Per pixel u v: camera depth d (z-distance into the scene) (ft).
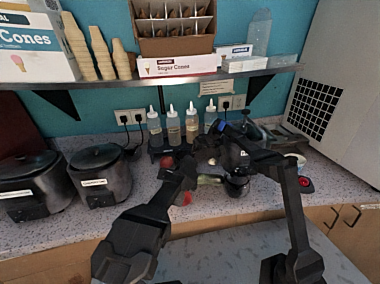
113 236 1.075
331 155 3.188
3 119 2.945
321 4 3.210
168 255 2.437
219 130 2.536
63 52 2.432
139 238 1.047
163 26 2.576
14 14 2.233
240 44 3.100
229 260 2.358
